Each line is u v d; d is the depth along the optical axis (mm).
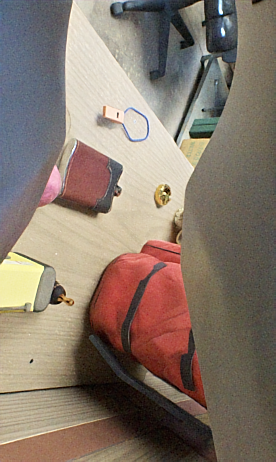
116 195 544
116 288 533
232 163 64
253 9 61
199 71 2069
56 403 521
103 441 459
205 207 68
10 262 351
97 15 1366
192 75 2016
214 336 53
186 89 1997
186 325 436
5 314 446
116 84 518
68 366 572
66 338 552
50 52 61
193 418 453
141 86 1667
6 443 376
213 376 54
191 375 411
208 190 70
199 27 1964
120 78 522
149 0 1458
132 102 556
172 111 1929
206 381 59
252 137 59
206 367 59
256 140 57
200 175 80
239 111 69
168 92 1858
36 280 368
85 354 602
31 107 53
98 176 496
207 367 58
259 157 53
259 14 59
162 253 560
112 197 531
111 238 588
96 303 547
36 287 371
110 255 597
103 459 422
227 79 2390
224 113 79
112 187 526
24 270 353
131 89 547
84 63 462
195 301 71
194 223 73
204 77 1974
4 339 454
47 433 425
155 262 532
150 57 1675
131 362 740
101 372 655
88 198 487
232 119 72
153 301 483
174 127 1983
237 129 67
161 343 446
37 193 73
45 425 447
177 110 1969
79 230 521
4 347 458
